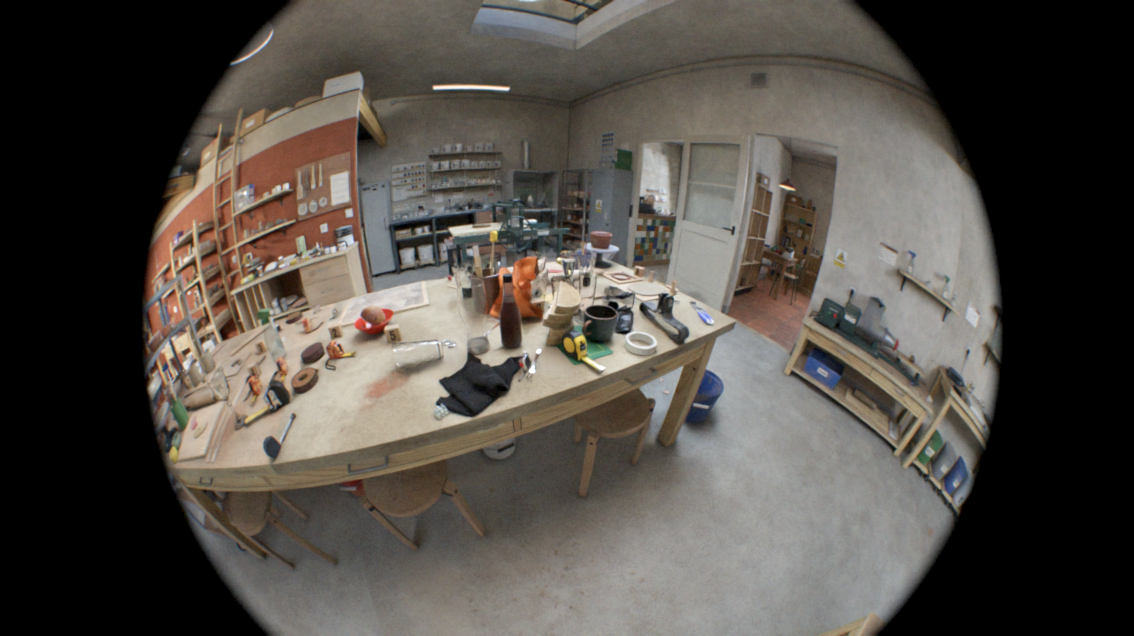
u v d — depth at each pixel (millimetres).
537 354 734
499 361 699
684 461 1252
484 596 625
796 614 336
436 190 4048
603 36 1770
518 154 4479
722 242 2584
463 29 1415
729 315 2963
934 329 642
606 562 801
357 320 756
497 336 809
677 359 934
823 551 563
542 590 682
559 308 709
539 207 4648
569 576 744
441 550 766
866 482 780
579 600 650
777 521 829
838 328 1498
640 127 3186
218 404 263
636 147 3392
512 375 634
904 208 739
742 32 1015
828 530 653
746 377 1894
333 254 1567
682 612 557
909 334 933
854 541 495
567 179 5220
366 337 750
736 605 517
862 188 1096
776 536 758
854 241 1348
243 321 1135
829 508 767
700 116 2332
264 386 438
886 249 1050
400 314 910
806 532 708
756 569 643
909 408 750
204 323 768
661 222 4350
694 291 3105
